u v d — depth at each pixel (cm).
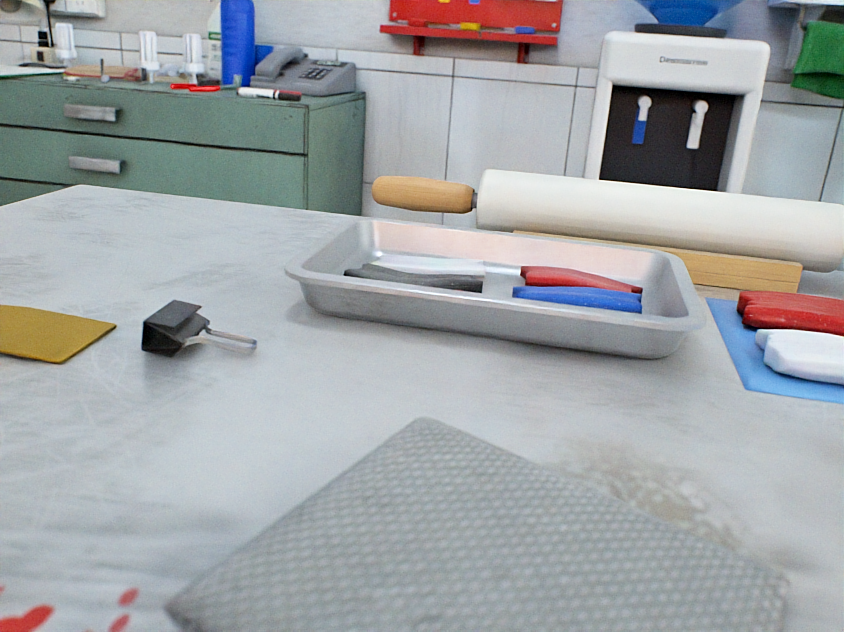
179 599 19.5
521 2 182.3
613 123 162.7
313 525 22.5
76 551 23.3
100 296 44.1
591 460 30.3
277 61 179.1
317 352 38.7
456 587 21.1
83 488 26.4
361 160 200.7
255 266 51.4
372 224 54.2
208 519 25.2
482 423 32.7
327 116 169.1
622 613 21.1
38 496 25.8
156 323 36.3
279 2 195.5
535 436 32.0
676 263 48.6
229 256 53.2
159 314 37.3
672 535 24.4
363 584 20.7
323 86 174.5
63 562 22.8
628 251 51.3
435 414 33.2
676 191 55.6
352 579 20.8
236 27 180.9
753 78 144.7
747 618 21.6
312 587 20.4
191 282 47.5
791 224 53.3
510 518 24.1
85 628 20.5
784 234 53.4
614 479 29.2
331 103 170.6
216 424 31.2
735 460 31.2
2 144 172.5
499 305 39.5
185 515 25.4
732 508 27.9
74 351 36.4
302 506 23.3
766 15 174.2
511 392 35.8
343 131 182.1
